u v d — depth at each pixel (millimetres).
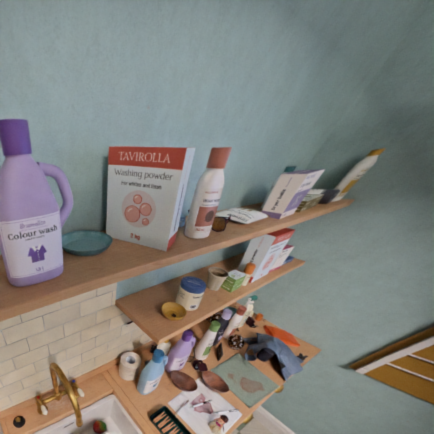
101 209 648
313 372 1326
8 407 985
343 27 705
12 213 350
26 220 364
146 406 1032
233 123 692
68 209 416
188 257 581
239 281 931
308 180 755
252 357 1205
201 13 484
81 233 625
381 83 909
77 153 518
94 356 1083
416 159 889
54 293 429
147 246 589
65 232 636
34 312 743
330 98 864
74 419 1040
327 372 1269
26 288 442
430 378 1011
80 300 816
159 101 535
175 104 560
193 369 1183
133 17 427
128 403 1049
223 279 903
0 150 439
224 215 792
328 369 1261
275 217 825
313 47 688
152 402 1046
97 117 489
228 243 649
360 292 1066
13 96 399
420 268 941
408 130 888
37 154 478
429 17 838
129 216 570
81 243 600
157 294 944
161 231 542
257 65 621
